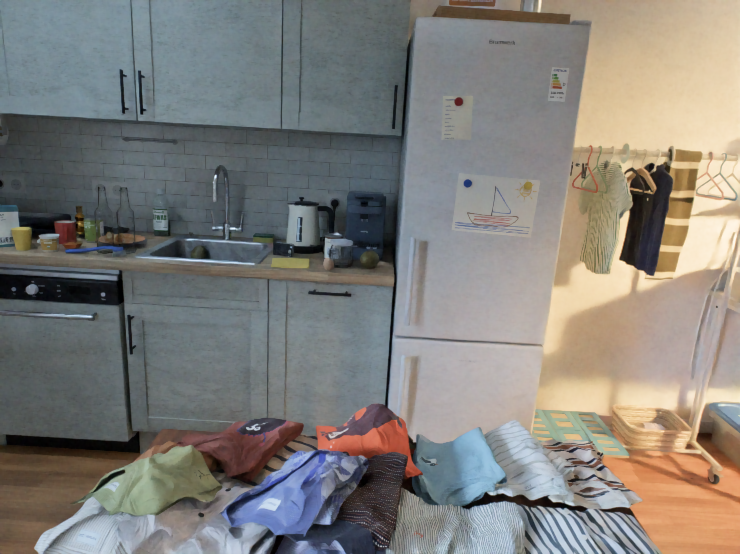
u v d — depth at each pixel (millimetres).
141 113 2198
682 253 2684
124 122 2576
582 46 1850
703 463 2630
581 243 2682
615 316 2775
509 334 2121
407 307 2039
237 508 913
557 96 1892
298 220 2398
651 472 2531
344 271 2143
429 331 2125
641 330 2791
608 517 1002
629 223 2479
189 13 2146
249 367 2270
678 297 2742
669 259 2392
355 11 2131
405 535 895
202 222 2691
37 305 2194
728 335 2788
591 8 2411
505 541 897
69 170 2639
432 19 1838
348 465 963
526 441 1162
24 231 2161
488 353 2144
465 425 2227
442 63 1873
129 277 2172
